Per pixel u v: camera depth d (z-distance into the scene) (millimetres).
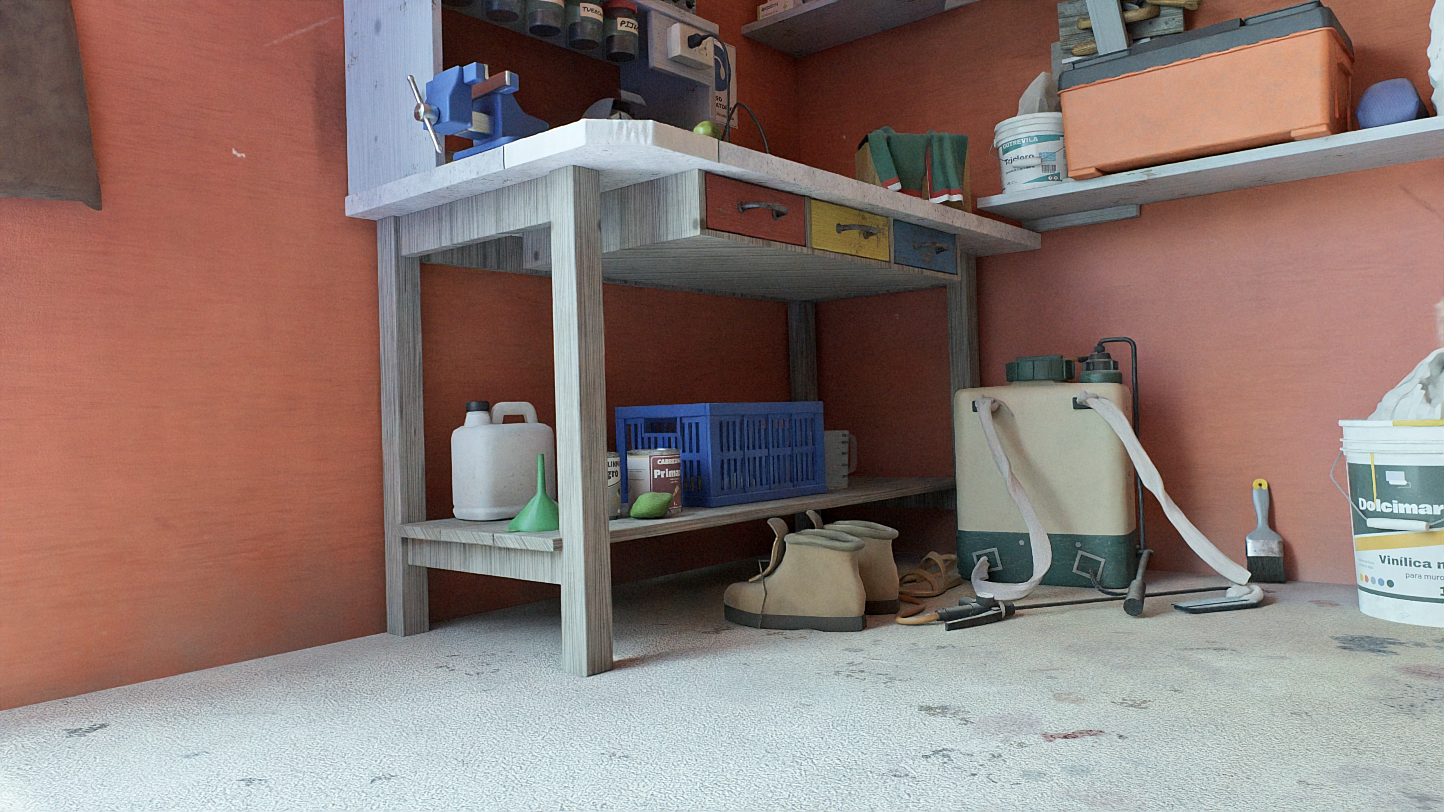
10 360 1539
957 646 1736
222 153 1793
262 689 1592
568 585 1631
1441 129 1856
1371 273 2160
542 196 1691
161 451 1698
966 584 2345
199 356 1751
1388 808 999
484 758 1231
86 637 1604
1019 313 2680
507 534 1710
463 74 1621
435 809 1073
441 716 1414
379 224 1998
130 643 1652
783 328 3049
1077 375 2579
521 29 2290
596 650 1621
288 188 1883
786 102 3102
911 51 2888
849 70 3026
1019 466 2324
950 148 2380
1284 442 2271
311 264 1913
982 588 2168
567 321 1629
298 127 1902
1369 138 1924
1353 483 1901
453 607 2126
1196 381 2392
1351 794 1037
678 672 1618
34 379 1562
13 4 1520
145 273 1689
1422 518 1774
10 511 1532
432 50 1781
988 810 1024
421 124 1803
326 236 1938
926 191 2394
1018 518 2325
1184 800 1035
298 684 1616
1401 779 1073
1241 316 2327
